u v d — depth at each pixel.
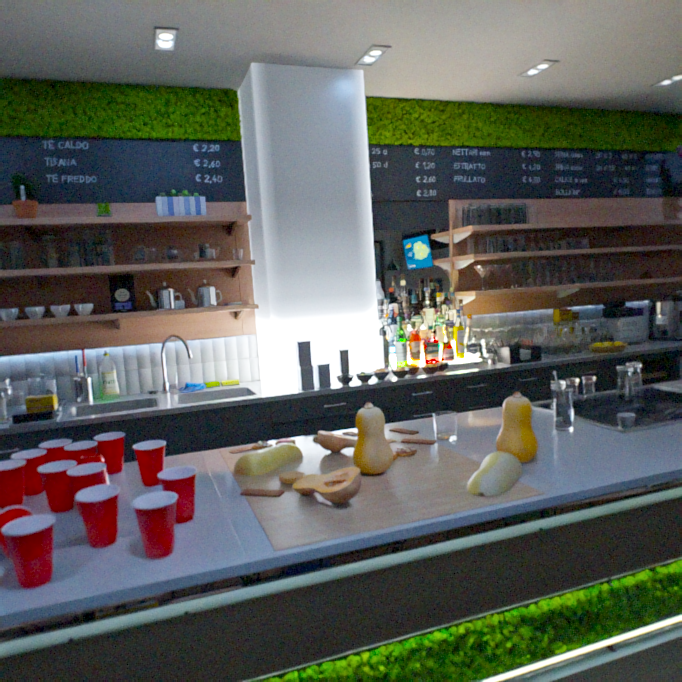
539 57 3.338
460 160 4.108
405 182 3.979
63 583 1.156
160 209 3.267
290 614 1.369
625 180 4.611
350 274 3.420
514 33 2.990
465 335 3.887
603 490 1.504
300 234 3.303
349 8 2.612
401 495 1.519
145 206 3.438
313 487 1.507
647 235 4.733
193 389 3.455
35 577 1.136
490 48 3.165
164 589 1.146
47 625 1.088
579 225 4.169
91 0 2.396
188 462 1.962
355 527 1.334
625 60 3.469
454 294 3.986
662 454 1.721
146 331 3.489
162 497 1.298
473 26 2.877
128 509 1.546
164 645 1.274
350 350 3.454
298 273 3.315
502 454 1.634
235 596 1.227
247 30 2.764
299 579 1.265
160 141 3.435
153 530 1.221
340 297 3.410
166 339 3.409
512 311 4.348
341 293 3.410
